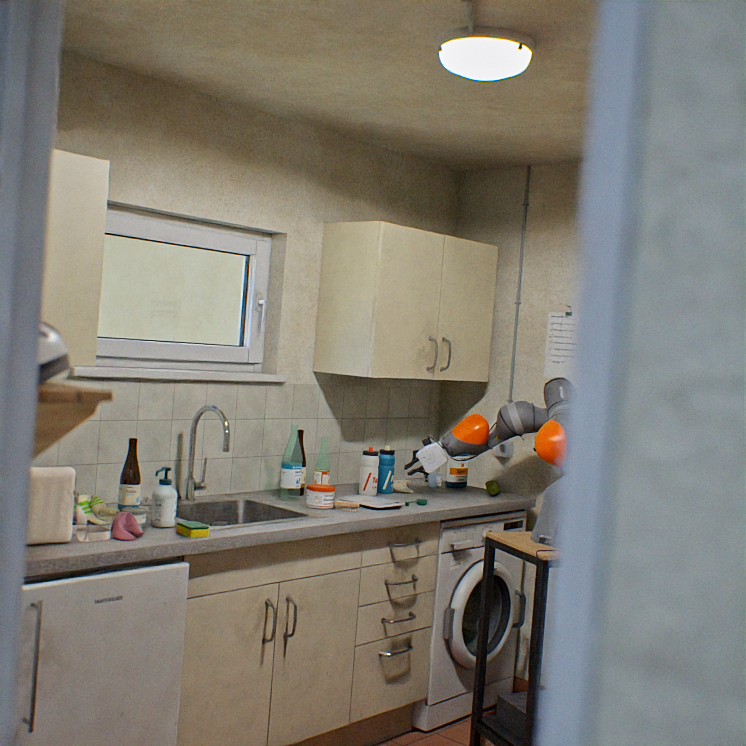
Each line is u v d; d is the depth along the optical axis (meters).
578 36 2.621
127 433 3.419
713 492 0.531
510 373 4.471
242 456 3.821
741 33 0.530
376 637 3.606
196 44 2.963
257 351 3.926
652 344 0.559
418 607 3.781
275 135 3.832
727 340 0.529
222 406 3.728
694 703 0.535
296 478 3.719
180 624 2.873
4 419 1.276
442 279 4.149
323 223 4.063
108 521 3.032
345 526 3.377
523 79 3.070
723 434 0.529
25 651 2.506
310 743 3.477
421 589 3.787
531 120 3.596
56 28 1.291
